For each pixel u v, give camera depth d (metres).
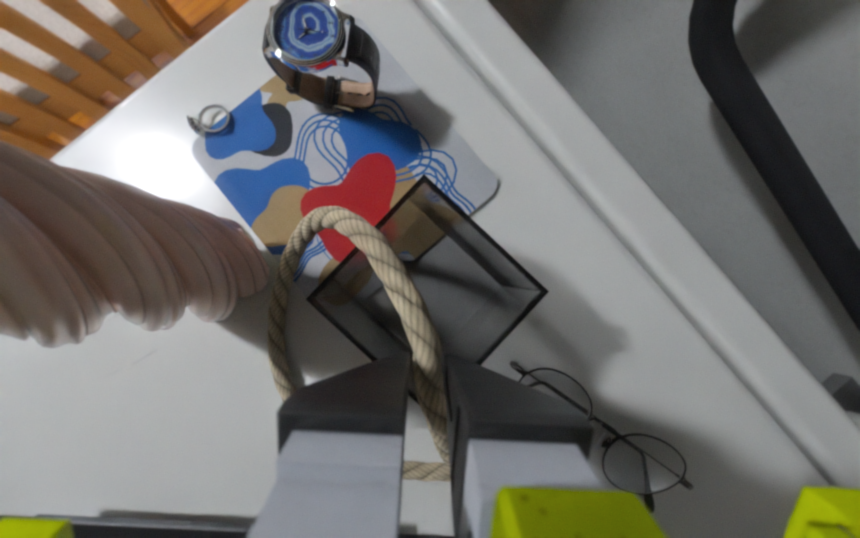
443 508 0.216
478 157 0.223
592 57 0.314
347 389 0.079
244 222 0.225
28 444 0.220
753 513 0.215
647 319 0.220
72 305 0.103
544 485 0.057
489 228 0.223
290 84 0.204
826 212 0.212
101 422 0.220
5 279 0.086
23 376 0.222
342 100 0.221
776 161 0.210
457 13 0.230
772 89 0.219
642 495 0.216
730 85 0.203
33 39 0.613
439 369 0.117
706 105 0.260
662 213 0.224
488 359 0.220
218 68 0.229
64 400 0.221
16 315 0.095
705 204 0.322
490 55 0.229
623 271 0.222
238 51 0.230
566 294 0.221
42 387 0.222
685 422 0.217
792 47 0.198
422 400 0.120
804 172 0.208
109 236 0.115
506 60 0.229
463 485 0.071
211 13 1.182
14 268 0.086
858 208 0.225
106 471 0.219
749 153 0.218
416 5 0.232
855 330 0.284
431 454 0.218
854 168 0.212
